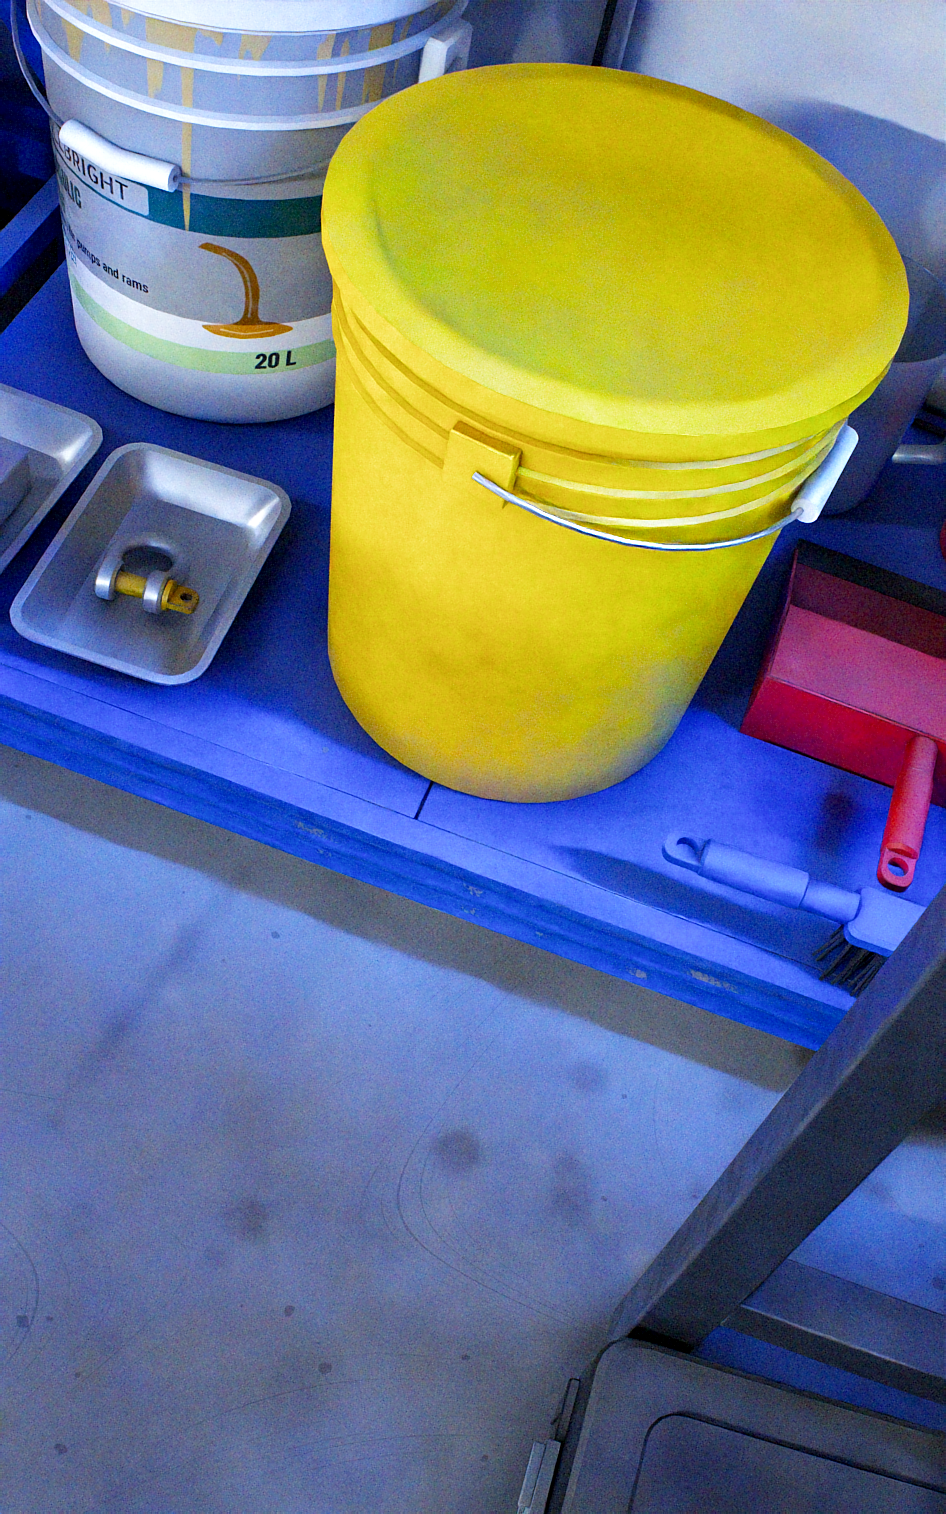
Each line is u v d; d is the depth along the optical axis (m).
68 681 1.055
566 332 0.775
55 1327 0.952
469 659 0.929
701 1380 0.877
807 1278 0.847
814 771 1.107
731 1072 1.122
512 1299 1.006
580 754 1.006
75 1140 1.022
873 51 1.143
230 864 1.157
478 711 0.967
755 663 1.155
